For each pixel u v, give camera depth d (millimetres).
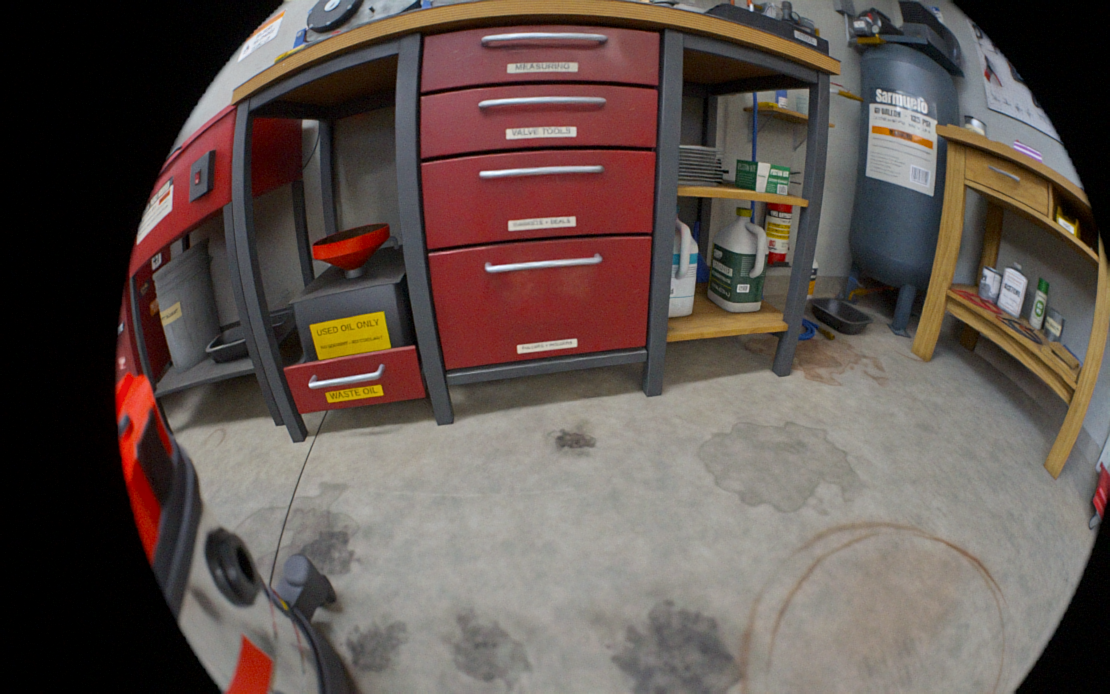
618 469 811
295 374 735
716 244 1098
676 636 508
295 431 787
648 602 559
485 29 521
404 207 652
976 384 1141
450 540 636
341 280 830
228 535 220
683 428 929
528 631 507
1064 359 653
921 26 764
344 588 512
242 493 624
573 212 766
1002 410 989
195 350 740
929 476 761
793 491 755
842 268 1819
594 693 429
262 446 770
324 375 763
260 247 1025
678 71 652
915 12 733
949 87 866
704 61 847
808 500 732
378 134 1016
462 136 627
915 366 1236
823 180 855
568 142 691
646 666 467
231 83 545
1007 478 709
